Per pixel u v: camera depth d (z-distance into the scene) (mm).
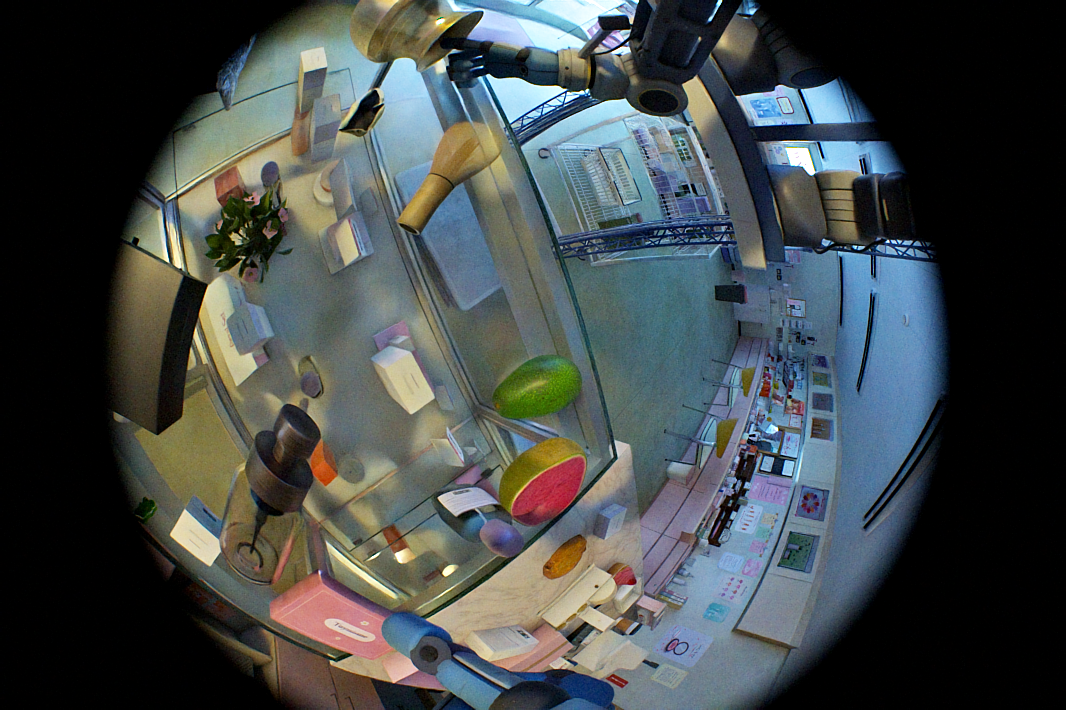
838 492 1368
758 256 304
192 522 71
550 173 1470
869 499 672
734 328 4483
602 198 1511
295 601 129
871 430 986
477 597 307
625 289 1981
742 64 120
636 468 2401
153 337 52
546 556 381
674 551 2081
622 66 159
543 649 361
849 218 147
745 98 1936
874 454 819
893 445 560
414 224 203
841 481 1416
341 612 162
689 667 956
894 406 643
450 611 280
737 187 263
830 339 2959
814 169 1812
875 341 1090
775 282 3647
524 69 178
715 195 1864
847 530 820
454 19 95
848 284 1895
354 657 171
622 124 1913
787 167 207
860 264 1309
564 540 401
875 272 913
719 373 3888
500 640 298
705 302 3162
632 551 593
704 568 1949
